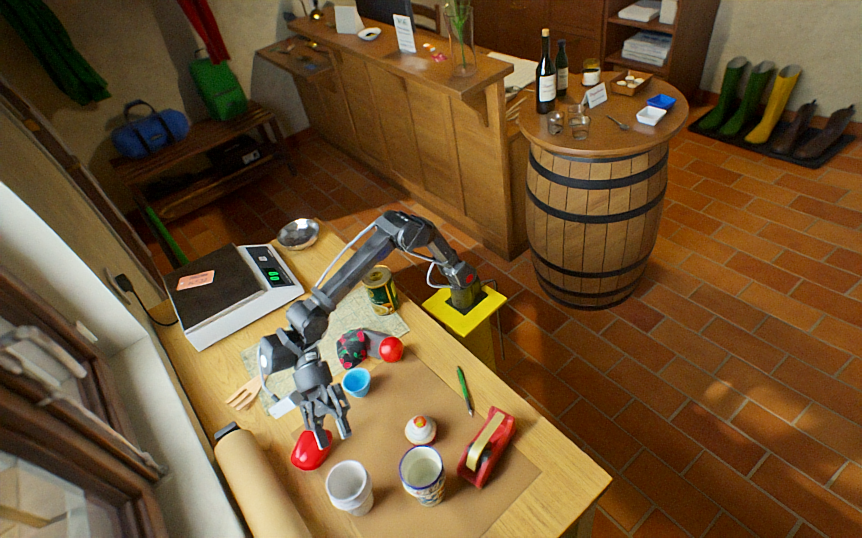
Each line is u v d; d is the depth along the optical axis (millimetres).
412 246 1080
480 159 2333
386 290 1308
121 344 1306
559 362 2178
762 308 2224
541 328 2325
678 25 2932
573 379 2109
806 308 2191
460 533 952
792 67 2940
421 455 985
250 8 3316
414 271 2729
